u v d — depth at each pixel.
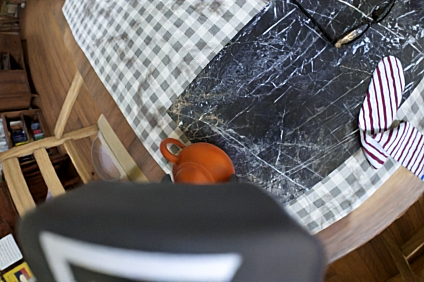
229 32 0.256
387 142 0.187
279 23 0.229
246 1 0.240
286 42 0.231
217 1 0.254
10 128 1.395
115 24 0.324
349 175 0.226
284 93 0.242
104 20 0.334
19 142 1.447
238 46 0.253
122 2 0.313
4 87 1.362
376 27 0.182
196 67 0.280
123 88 0.333
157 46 0.298
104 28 0.336
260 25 0.238
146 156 0.337
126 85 0.330
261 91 0.252
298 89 0.235
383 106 0.195
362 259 0.874
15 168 0.419
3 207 0.884
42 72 1.794
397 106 0.187
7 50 1.565
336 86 0.217
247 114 0.263
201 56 0.275
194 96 0.285
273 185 0.263
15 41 1.752
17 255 0.730
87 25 0.355
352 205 0.228
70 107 0.553
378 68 0.190
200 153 0.236
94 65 0.356
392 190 0.204
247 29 0.245
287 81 0.238
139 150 0.340
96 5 0.340
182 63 0.287
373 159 0.202
